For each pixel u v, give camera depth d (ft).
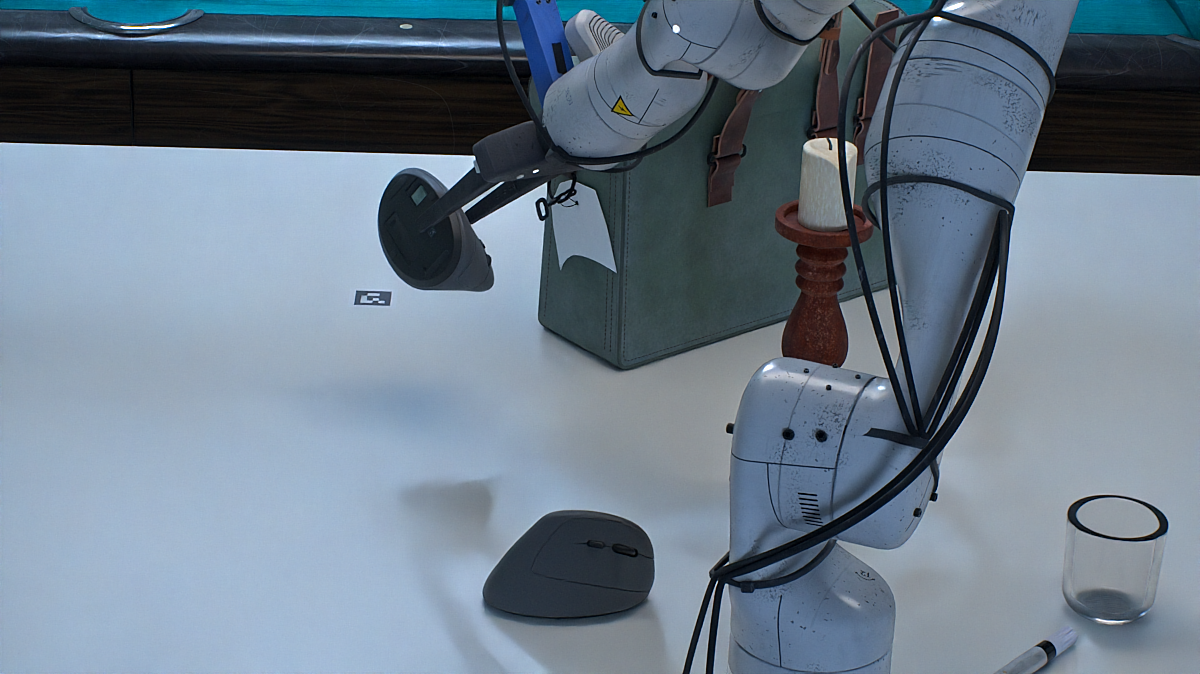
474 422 7.460
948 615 6.625
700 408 7.582
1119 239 8.763
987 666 6.422
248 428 7.383
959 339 5.068
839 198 6.752
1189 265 8.594
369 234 8.597
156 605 6.544
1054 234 8.783
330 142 10.222
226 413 7.459
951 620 6.604
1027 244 8.702
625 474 7.219
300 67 10.060
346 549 6.814
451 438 7.370
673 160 7.691
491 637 6.464
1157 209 9.002
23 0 10.318
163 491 7.051
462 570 6.741
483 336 7.953
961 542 6.951
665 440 7.402
